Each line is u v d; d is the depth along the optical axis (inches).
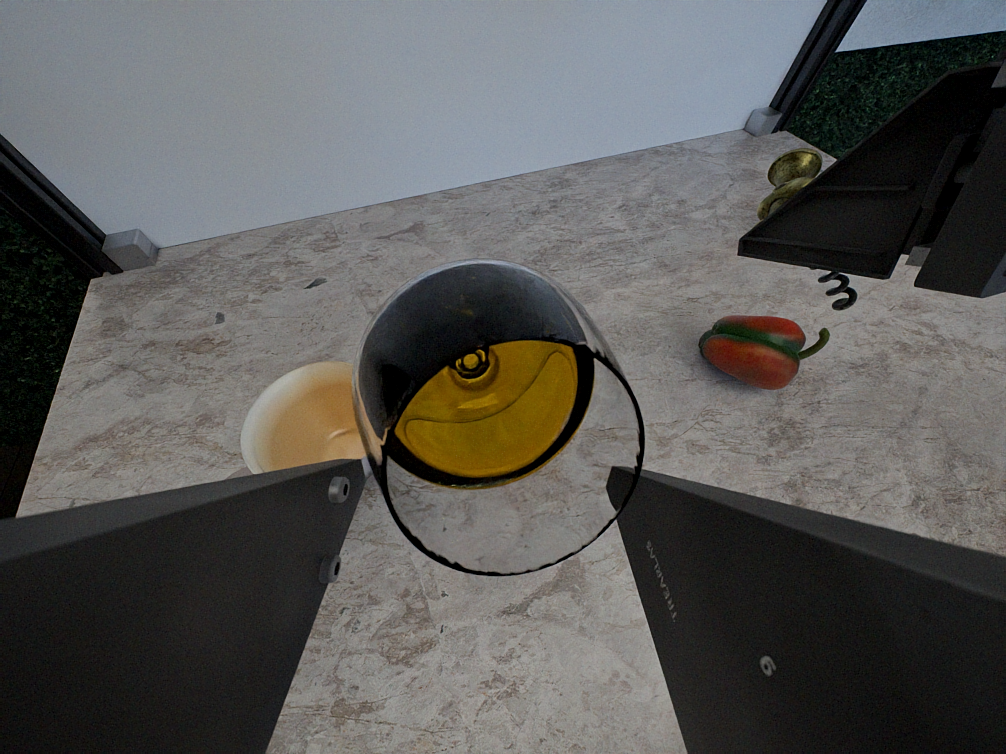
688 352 16.75
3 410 38.42
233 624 2.11
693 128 27.41
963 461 13.95
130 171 17.41
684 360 16.49
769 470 13.70
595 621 11.06
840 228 6.74
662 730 9.74
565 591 11.49
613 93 23.04
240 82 16.38
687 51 22.67
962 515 12.85
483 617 11.10
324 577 3.19
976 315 18.15
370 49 17.12
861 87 39.89
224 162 18.48
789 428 14.66
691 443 14.28
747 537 2.03
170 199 18.88
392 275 19.45
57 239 17.22
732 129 28.85
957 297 18.84
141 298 18.39
